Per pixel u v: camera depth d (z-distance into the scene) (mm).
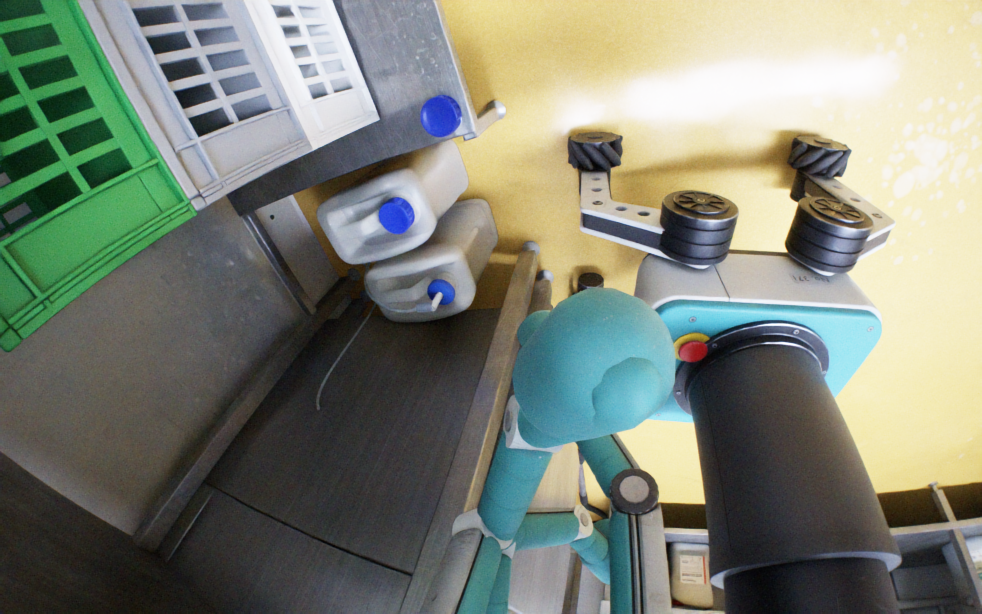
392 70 420
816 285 304
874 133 397
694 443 1092
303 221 939
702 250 339
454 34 542
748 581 196
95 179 244
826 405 239
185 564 435
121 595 223
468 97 429
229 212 746
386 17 374
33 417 368
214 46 238
